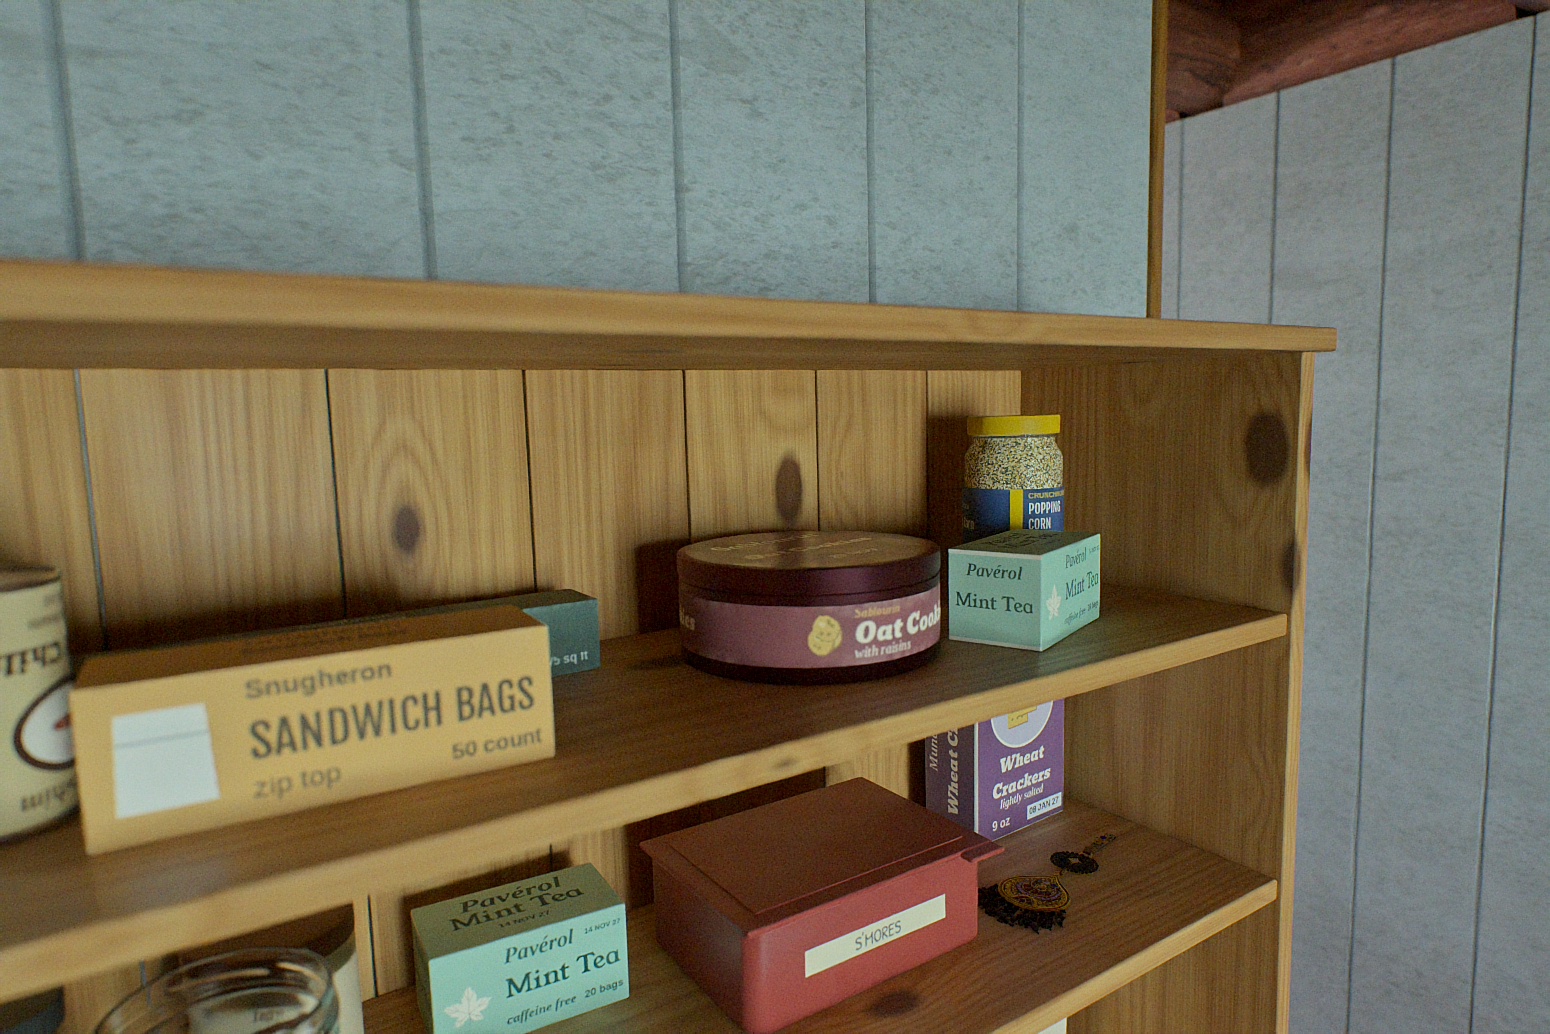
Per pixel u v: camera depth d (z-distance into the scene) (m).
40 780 0.411
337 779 0.436
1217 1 1.938
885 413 0.884
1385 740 1.775
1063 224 1.015
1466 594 1.644
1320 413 1.822
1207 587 0.829
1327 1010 1.912
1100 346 0.600
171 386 0.571
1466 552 1.639
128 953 0.341
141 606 0.572
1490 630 1.619
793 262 0.827
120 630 0.567
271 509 0.607
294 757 0.425
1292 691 0.777
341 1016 0.549
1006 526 0.822
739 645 0.613
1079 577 0.723
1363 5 1.685
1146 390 0.862
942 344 0.541
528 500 0.700
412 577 0.659
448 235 0.665
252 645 0.452
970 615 0.698
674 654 0.690
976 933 0.715
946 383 0.924
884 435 0.885
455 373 0.663
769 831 0.729
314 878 0.374
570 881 0.683
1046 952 0.700
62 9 0.537
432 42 0.648
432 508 0.662
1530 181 1.519
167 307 0.318
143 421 0.565
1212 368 0.807
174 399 0.573
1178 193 2.028
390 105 0.637
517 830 0.419
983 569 0.688
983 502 0.832
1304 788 1.912
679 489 0.770
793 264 0.827
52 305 0.301
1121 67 1.046
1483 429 1.602
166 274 0.317
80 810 0.433
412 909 0.650
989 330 0.533
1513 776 1.609
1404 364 1.694
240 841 0.399
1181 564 0.848
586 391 0.718
